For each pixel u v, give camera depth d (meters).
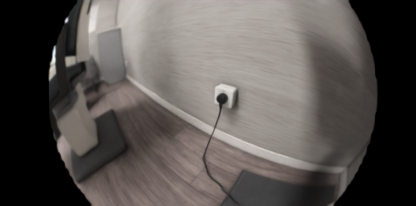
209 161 0.425
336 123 0.165
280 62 0.250
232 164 0.409
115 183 0.186
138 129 0.547
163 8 0.390
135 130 0.535
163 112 0.728
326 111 0.193
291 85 0.254
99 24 0.830
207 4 0.281
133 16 0.614
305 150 0.277
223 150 0.483
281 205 0.153
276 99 0.300
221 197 0.263
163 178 0.316
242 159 0.431
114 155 0.310
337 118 0.161
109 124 0.467
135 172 0.297
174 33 0.424
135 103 0.798
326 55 0.148
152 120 0.641
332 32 0.100
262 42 0.255
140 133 0.523
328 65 0.153
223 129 0.503
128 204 0.122
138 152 0.404
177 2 0.334
